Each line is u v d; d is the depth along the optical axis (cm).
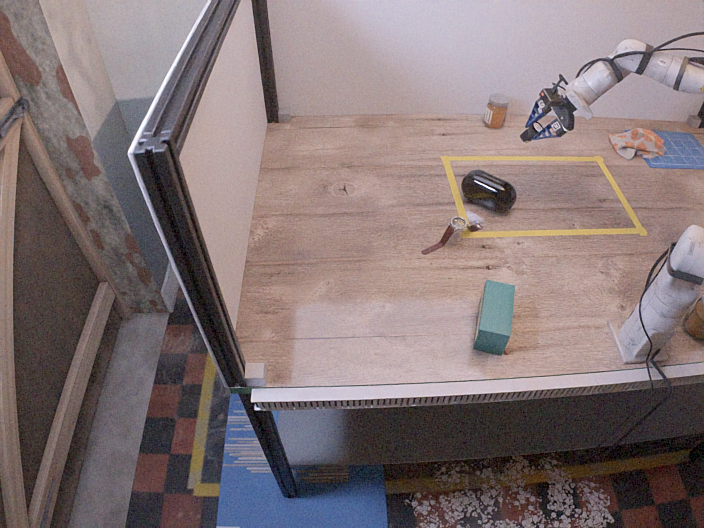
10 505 122.0
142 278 201.8
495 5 138.0
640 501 162.1
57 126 143.9
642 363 101.3
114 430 182.0
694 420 158.5
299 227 129.5
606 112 166.8
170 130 57.5
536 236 127.3
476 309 111.6
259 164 146.0
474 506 164.3
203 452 177.5
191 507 163.6
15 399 130.1
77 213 171.7
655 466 170.6
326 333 107.4
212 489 168.2
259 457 176.3
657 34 143.3
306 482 170.3
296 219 131.5
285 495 163.1
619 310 111.0
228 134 105.0
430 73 155.2
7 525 121.5
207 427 184.2
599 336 106.3
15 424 128.8
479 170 132.0
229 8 87.3
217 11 86.3
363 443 157.1
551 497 165.3
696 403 162.9
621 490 165.4
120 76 159.4
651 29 142.1
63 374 163.9
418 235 127.4
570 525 158.1
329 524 160.4
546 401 166.1
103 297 191.4
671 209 135.3
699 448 165.8
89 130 147.1
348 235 127.4
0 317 126.0
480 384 99.3
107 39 148.8
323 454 154.6
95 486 166.7
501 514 162.1
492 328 98.7
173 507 163.3
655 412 161.5
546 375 100.2
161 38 150.4
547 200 137.0
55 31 123.3
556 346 104.7
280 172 145.1
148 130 57.6
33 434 142.1
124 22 145.0
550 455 176.0
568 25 142.4
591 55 150.0
